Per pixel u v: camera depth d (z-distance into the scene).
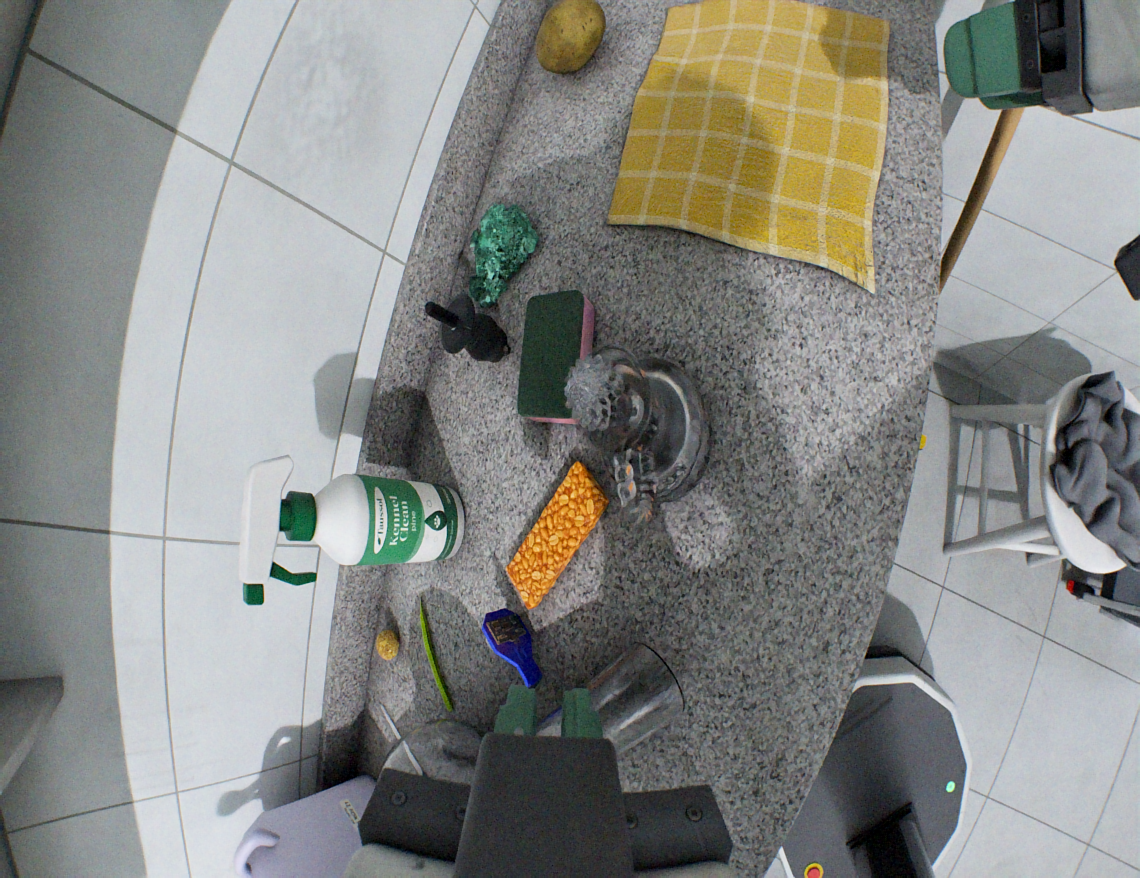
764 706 0.255
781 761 0.240
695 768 0.274
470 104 0.439
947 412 0.775
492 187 0.485
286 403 0.365
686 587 0.302
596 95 0.413
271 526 0.258
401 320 0.445
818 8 0.273
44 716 0.135
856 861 0.536
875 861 0.483
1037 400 0.570
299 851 0.318
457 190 0.463
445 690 0.421
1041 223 0.292
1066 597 0.494
